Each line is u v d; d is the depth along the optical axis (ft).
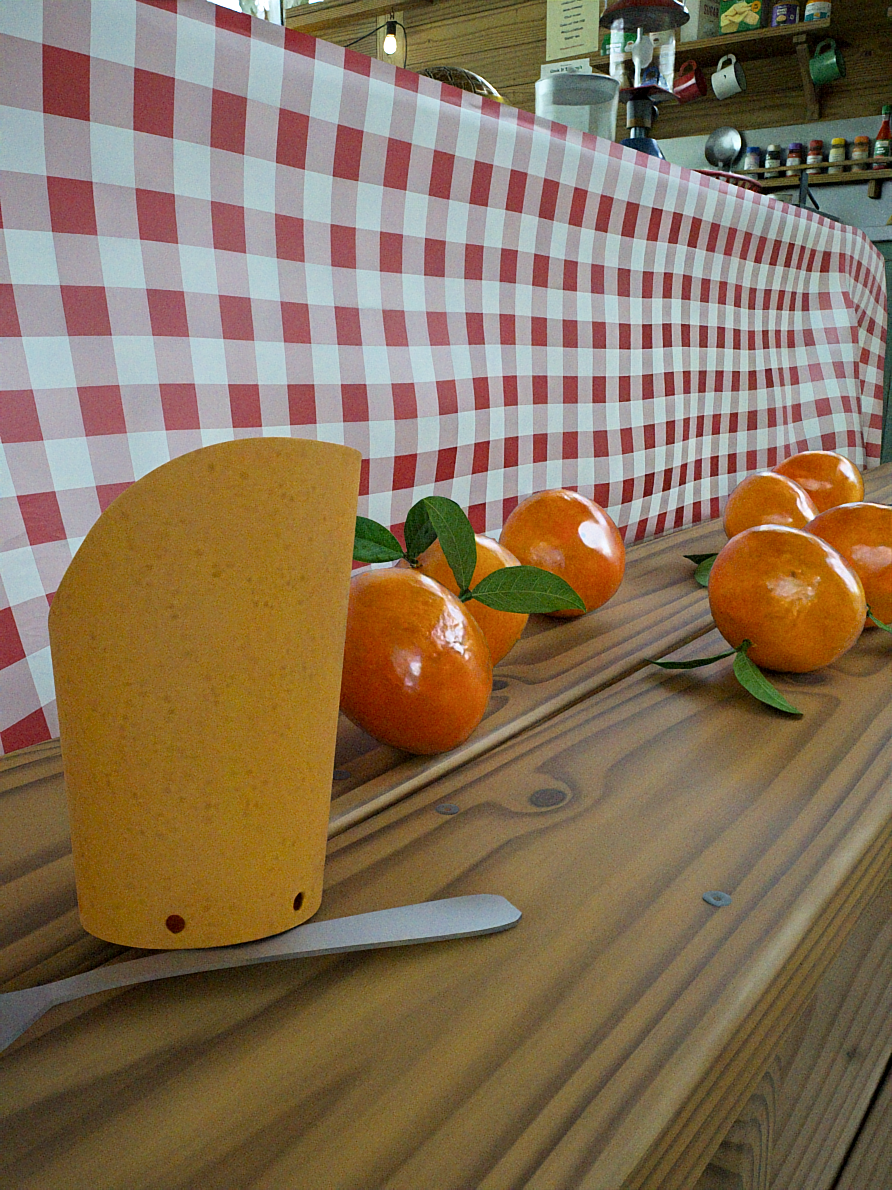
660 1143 0.689
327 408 2.145
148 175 1.733
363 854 1.036
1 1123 0.675
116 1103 0.694
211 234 1.856
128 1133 0.668
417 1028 0.774
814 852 1.053
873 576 1.775
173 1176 0.634
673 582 2.248
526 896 0.961
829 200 10.748
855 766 1.271
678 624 1.908
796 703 1.494
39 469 1.584
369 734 1.245
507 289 2.675
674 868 1.016
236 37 1.807
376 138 2.153
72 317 1.646
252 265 1.943
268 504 0.776
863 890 1.116
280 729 0.805
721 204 3.602
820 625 1.506
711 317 3.757
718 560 1.617
